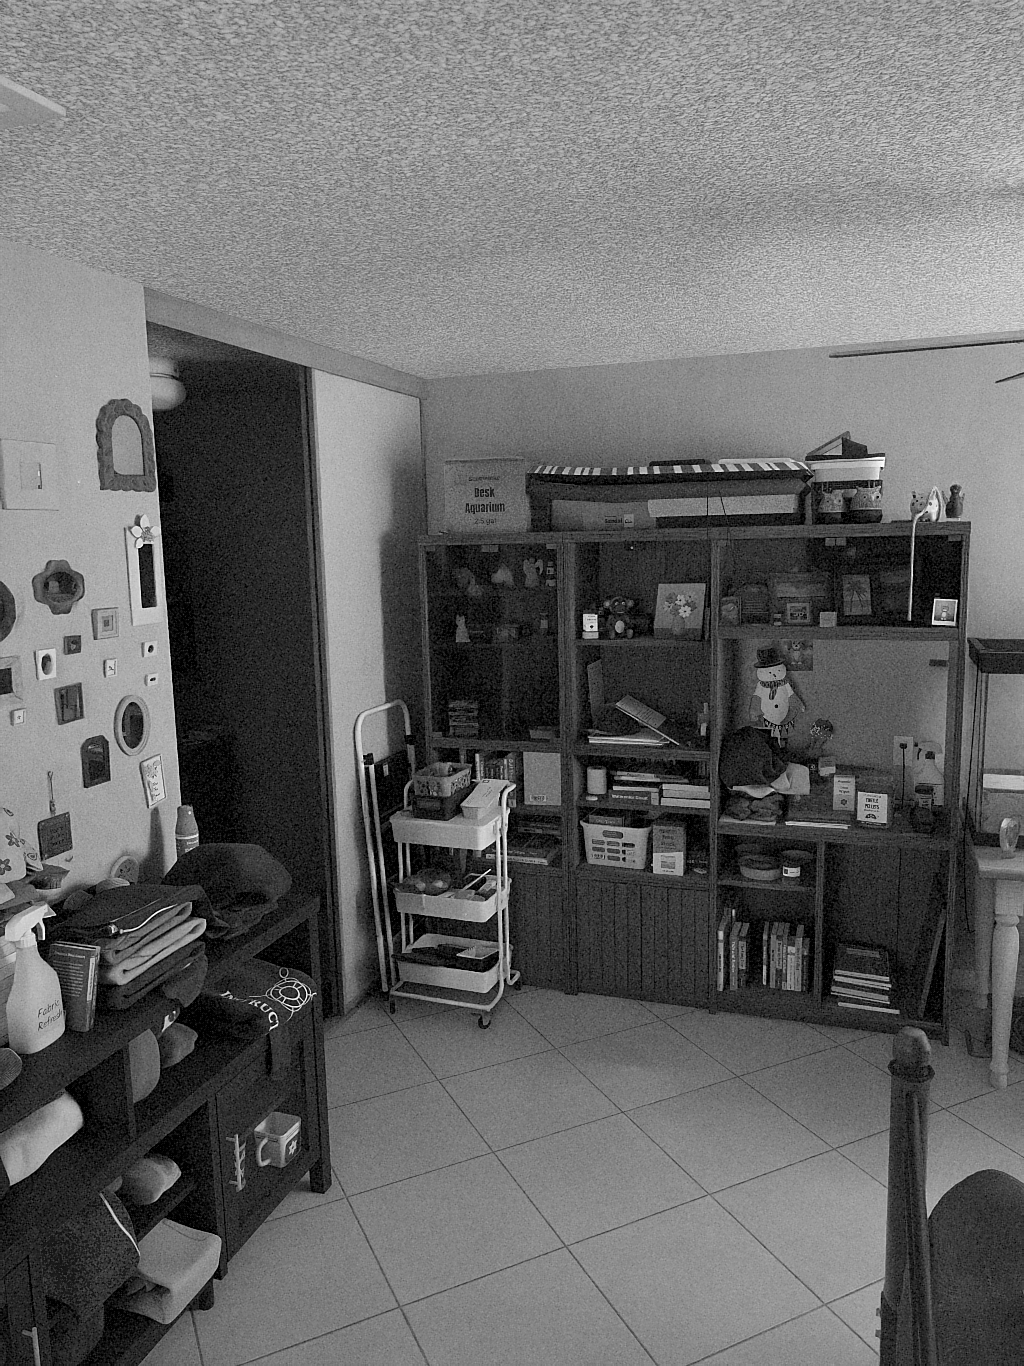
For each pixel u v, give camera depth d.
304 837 4.924
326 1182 2.837
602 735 3.896
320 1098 2.793
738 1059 3.492
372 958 4.076
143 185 1.924
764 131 1.736
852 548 3.616
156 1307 2.198
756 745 3.710
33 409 2.324
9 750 2.285
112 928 2.041
